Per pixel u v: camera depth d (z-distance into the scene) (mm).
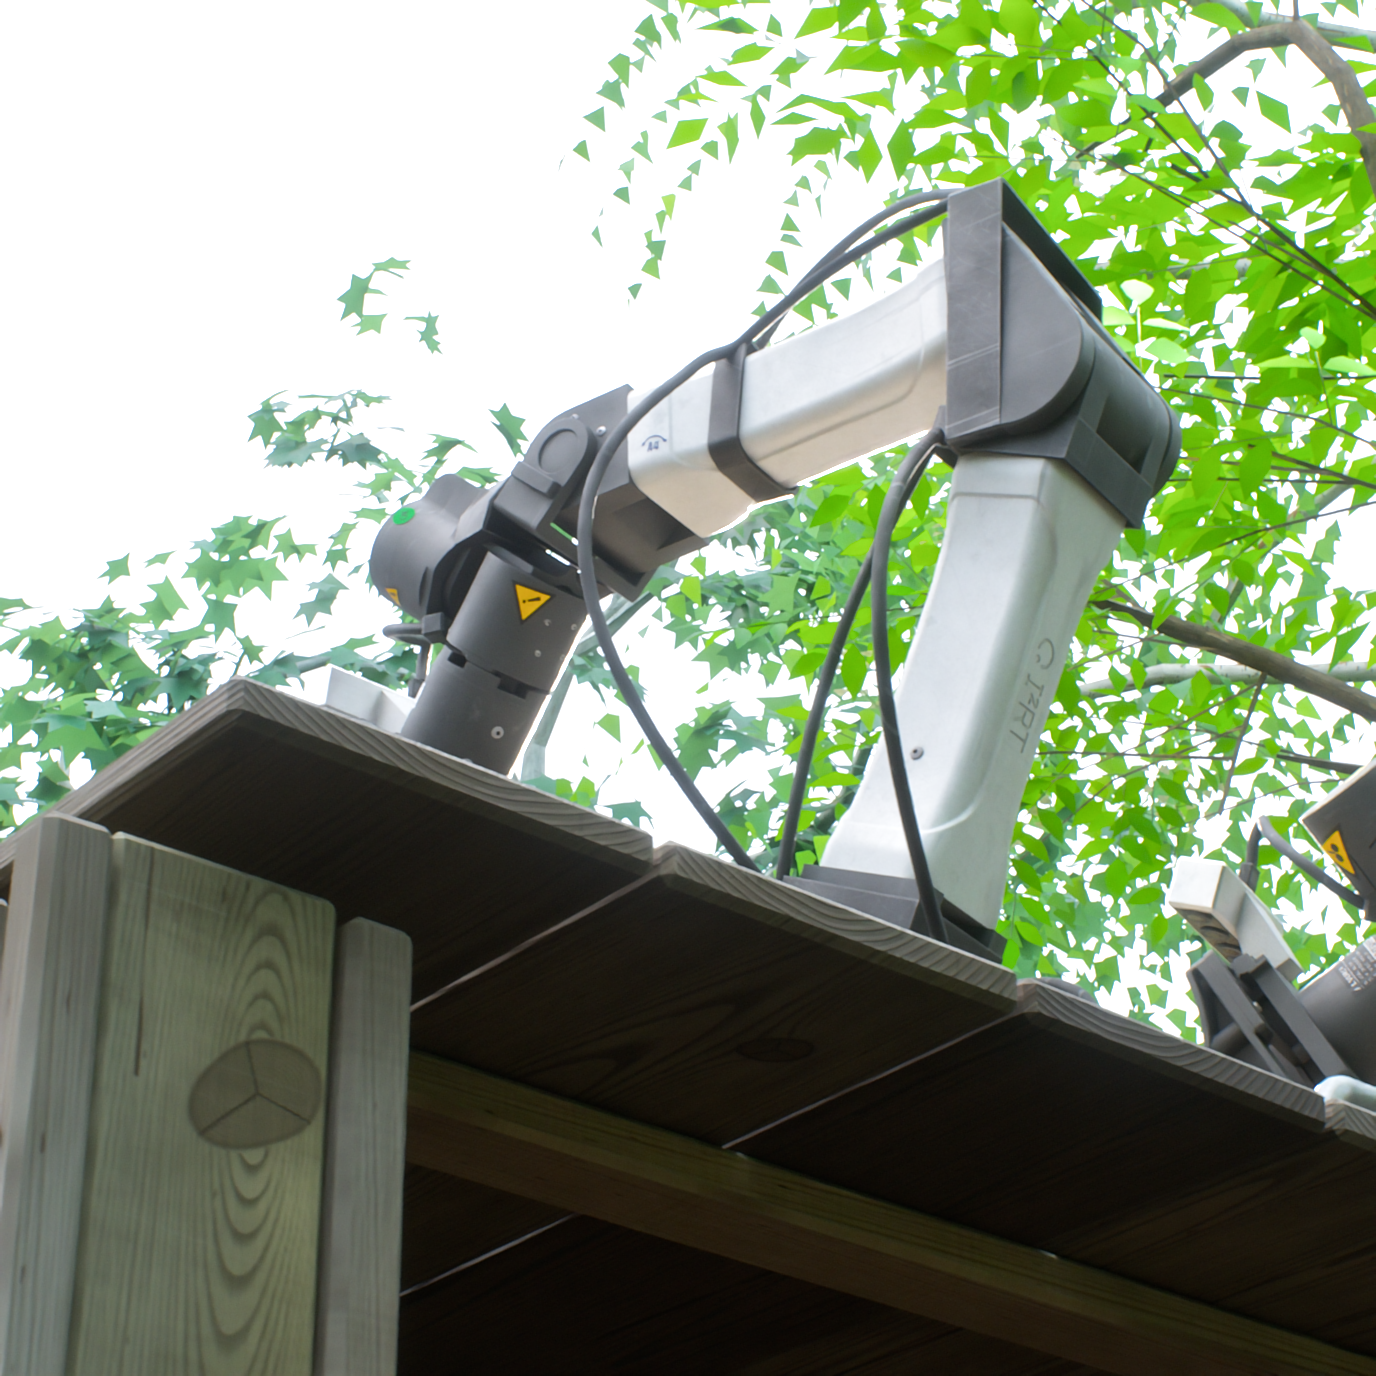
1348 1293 1175
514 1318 1193
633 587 1535
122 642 14329
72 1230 746
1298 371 4200
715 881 899
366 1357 786
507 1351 1225
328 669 1586
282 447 15834
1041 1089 1012
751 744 12640
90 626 14400
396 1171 816
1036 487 1325
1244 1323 1184
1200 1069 1011
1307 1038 1475
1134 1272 1155
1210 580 11243
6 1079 759
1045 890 15924
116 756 15394
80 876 788
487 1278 1156
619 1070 999
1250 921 1539
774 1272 1152
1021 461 1333
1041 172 3452
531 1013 962
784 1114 1030
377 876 884
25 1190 742
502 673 1509
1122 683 4888
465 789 849
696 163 12252
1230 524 3747
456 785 848
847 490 5000
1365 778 1476
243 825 857
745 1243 1071
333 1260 795
